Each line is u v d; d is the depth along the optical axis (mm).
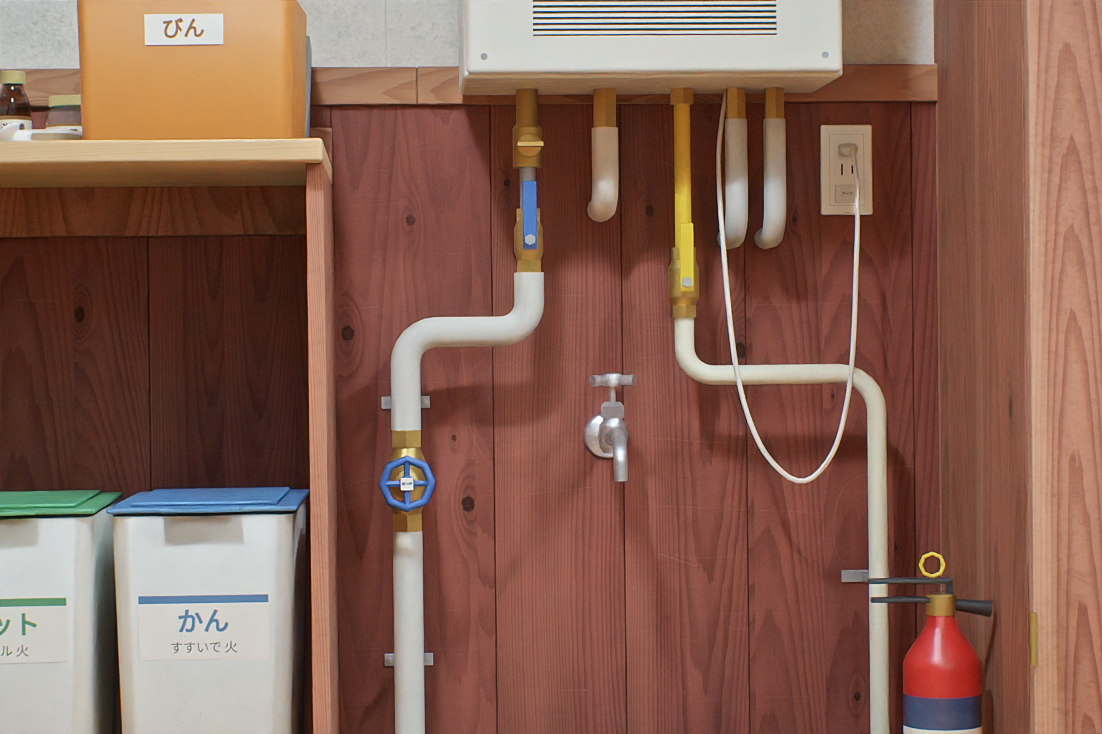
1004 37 2936
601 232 3288
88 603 2877
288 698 2893
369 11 3274
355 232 3269
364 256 3270
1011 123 2908
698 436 3300
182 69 2848
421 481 3109
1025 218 2859
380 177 3270
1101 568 2847
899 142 3312
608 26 3034
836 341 3310
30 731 2869
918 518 3319
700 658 3303
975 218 3094
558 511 3289
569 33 3031
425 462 3110
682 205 3189
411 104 3263
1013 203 2904
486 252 3280
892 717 3320
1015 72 2887
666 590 3299
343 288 3269
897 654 3319
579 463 3290
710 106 3296
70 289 3247
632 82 3111
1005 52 2932
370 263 3270
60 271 3246
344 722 3275
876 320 3312
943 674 2962
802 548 3310
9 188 3219
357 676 3275
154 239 3253
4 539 2858
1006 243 2939
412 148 3272
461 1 3088
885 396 3314
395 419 3167
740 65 3046
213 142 2799
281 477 3267
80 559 2867
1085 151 2840
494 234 3280
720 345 3300
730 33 3043
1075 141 2839
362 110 3267
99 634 2962
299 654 3048
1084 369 2843
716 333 3300
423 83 3262
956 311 3205
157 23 2845
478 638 3285
